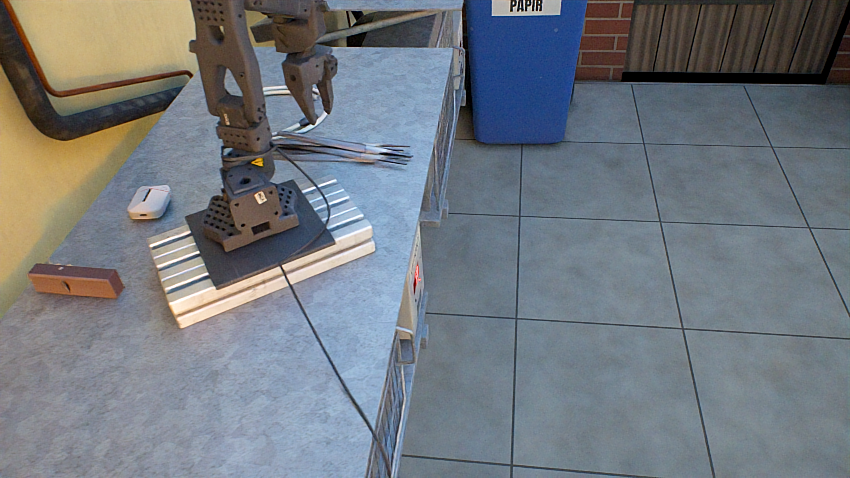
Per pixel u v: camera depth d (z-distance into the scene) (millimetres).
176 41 1204
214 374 659
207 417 622
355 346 676
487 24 2392
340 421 611
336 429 605
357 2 1343
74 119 872
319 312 714
